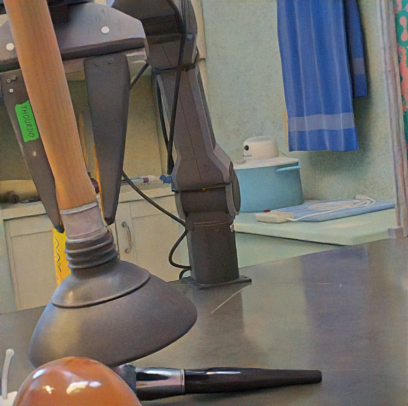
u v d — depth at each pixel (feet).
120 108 1.836
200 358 2.392
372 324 2.562
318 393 1.962
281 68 8.004
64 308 1.709
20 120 1.831
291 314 2.825
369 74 6.750
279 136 8.225
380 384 1.975
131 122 10.847
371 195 6.963
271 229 5.947
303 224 5.899
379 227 5.290
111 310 1.672
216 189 3.459
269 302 3.060
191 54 3.076
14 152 10.141
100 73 1.864
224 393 2.043
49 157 1.705
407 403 1.822
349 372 2.099
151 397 1.998
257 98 8.523
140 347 1.639
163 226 9.285
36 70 1.643
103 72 1.864
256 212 7.123
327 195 7.582
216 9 9.078
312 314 2.790
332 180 7.472
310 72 7.087
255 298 3.162
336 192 7.440
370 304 2.840
